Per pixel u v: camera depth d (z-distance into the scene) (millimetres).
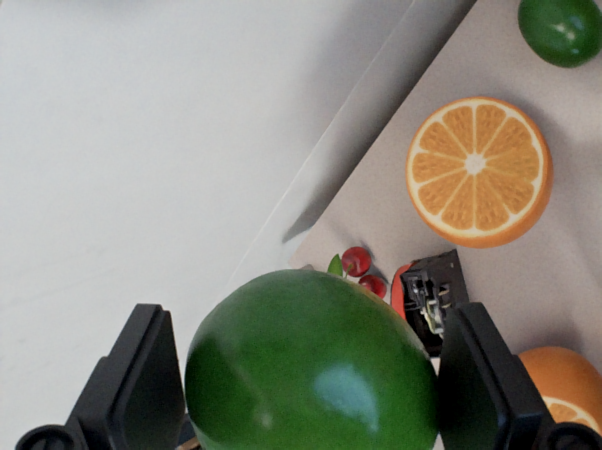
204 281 459
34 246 250
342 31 301
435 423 100
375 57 357
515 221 292
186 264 405
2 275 245
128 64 206
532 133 292
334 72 335
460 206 310
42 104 187
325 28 287
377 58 359
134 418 80
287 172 406
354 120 417
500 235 297
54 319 319
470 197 308
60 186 233
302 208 490
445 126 322
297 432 88
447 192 316
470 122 314
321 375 90
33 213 231
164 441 97
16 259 245
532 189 289
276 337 94
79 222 265
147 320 100
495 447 76
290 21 260
